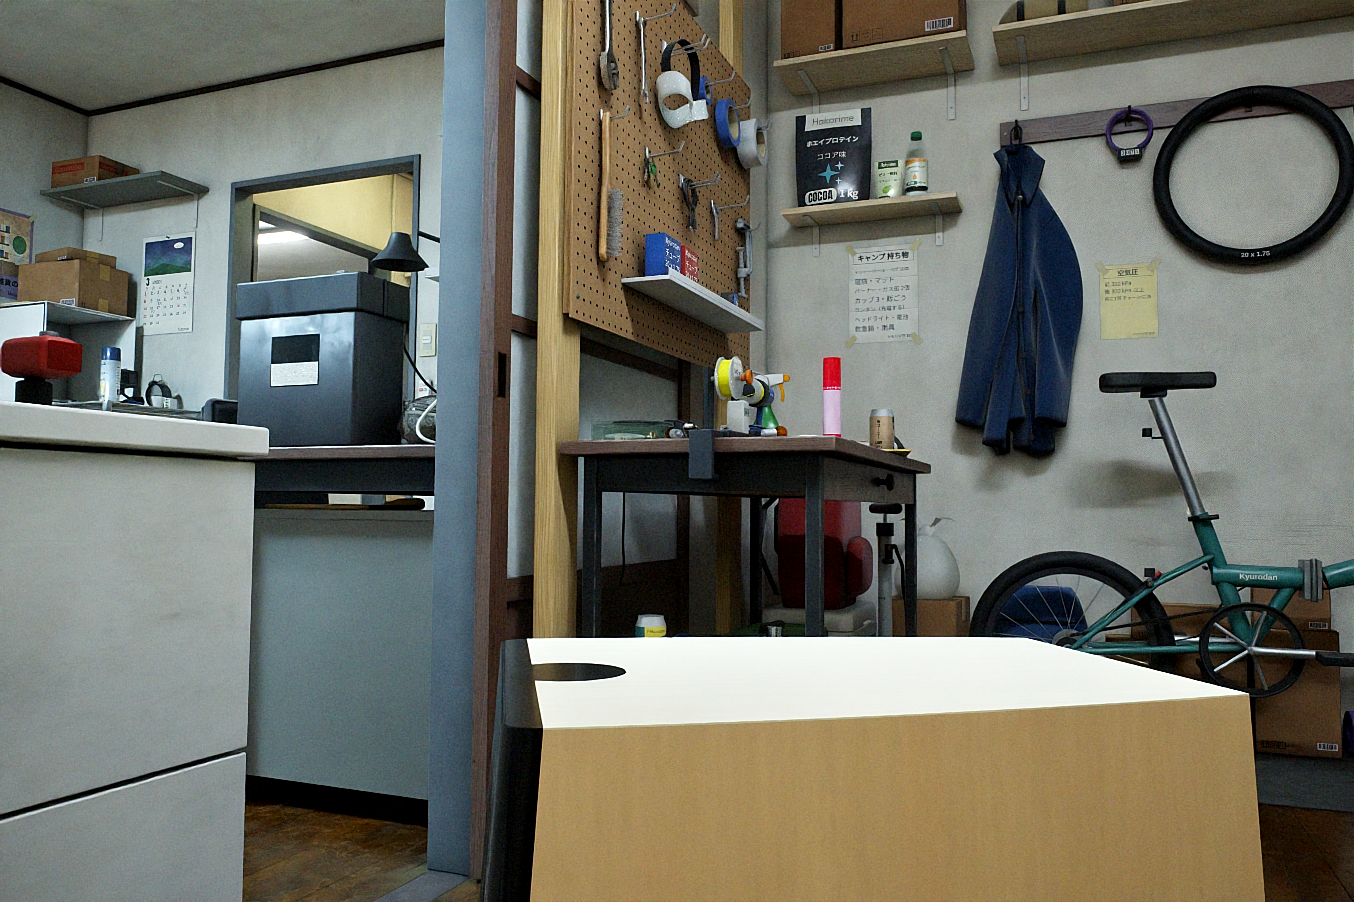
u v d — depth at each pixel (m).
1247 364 2.744
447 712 1.707
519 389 1.782
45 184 4.326
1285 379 2.708
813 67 3.056
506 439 1.717
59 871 0.549
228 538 0.663
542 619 1.705
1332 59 2.707
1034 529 2.926
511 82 1.748
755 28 3.195
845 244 3.184
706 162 2.357
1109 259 2.891
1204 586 2.754
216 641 0.652
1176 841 0.551
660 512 2.359
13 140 4.197
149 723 0.604
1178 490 2.791
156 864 0.607
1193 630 2.626
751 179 3.133
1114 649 2.462
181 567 0.628
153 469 0.610
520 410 1.784
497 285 1.698
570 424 1.769
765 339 3.244
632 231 1.967
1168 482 2.802
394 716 1.938
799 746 0.502
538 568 1.714
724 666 0.670
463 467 1.722
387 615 1.957
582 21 1.782
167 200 4.305
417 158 3.812
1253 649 2.335
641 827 0.480
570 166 1.757
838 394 1.669
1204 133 2.816
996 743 0.528
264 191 4.198
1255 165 2.764
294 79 4.075
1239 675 2.581
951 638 0.826
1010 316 2.839
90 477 0.571
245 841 1.836
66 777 0.554
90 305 4.089
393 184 5.145
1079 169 2.935
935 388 3.055
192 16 3.628
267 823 1.942
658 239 1.948
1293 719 2.531
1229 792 0.567
